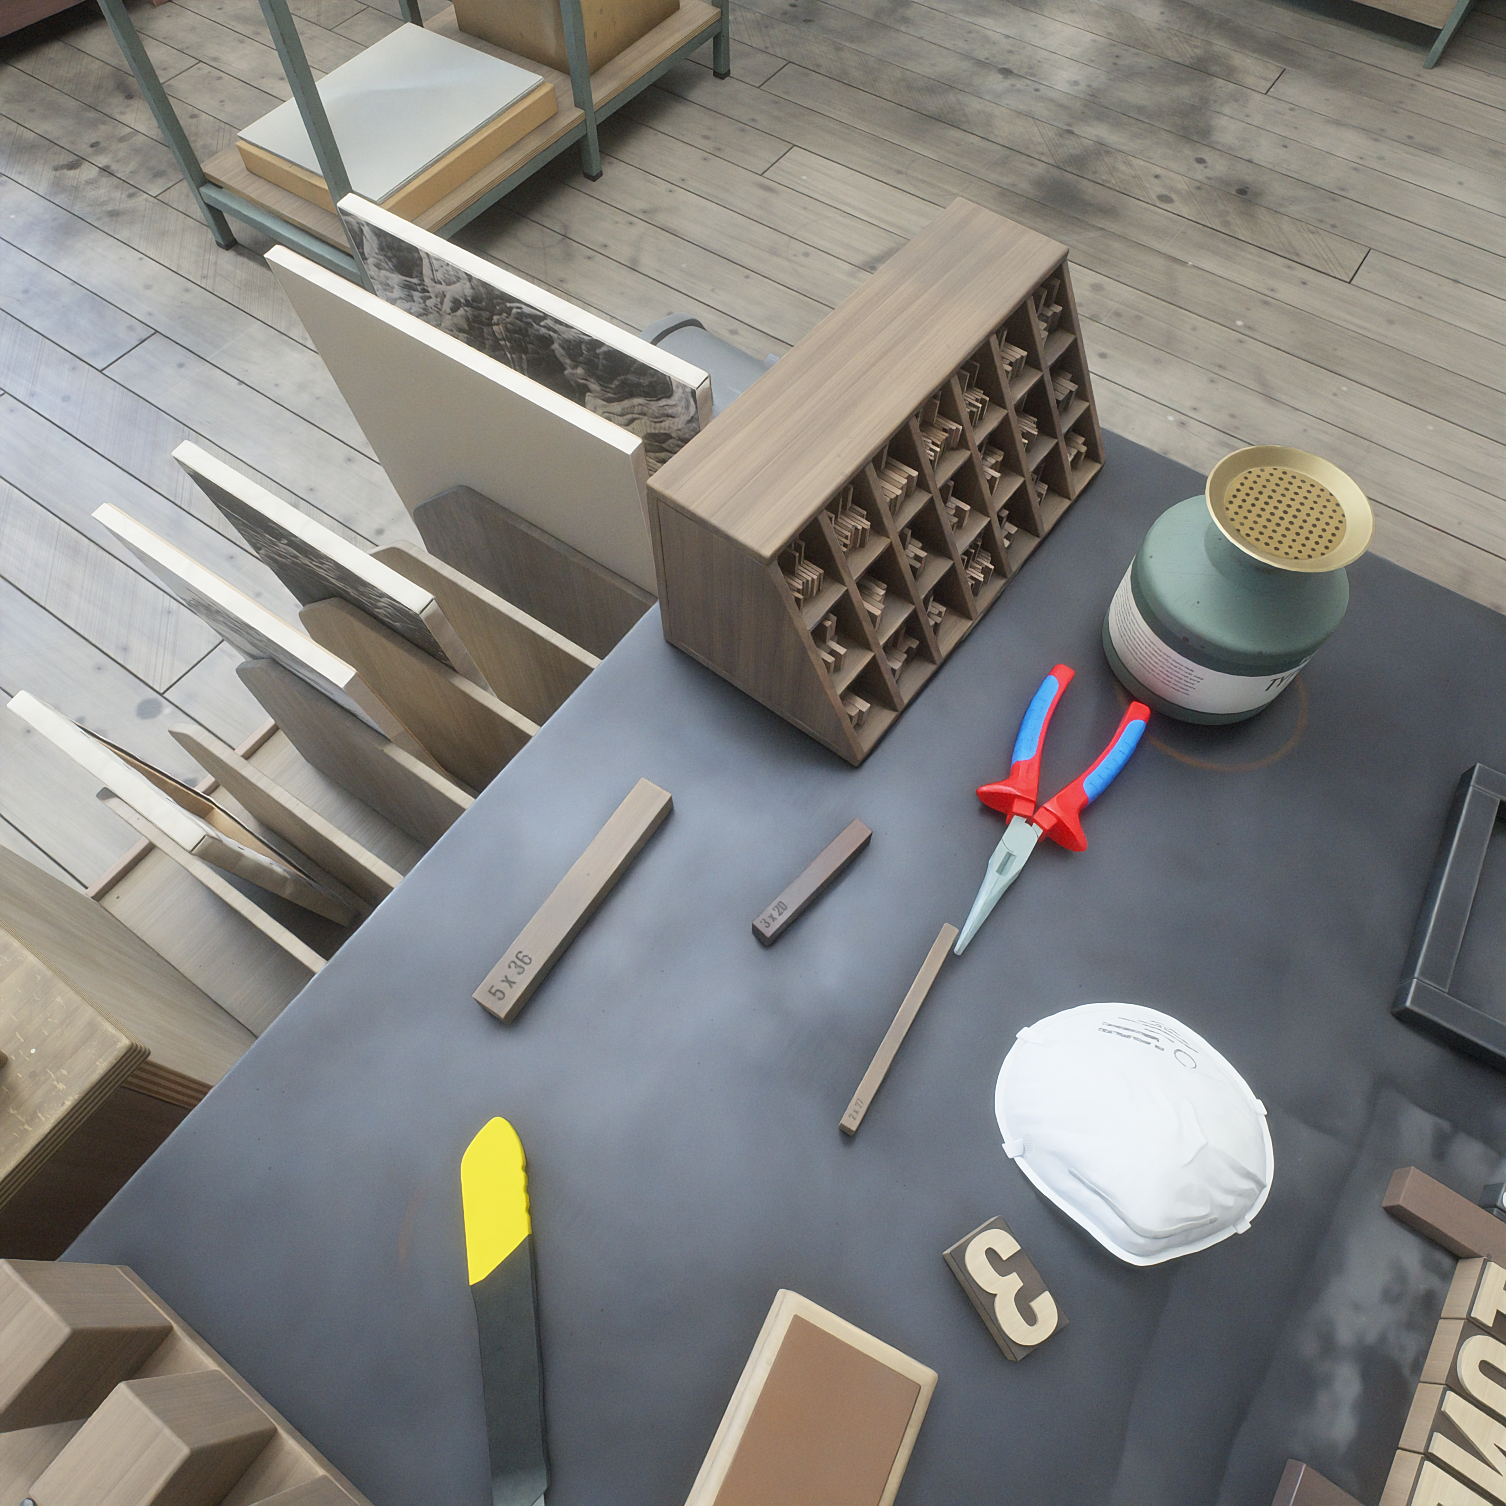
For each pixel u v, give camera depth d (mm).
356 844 845
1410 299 2161
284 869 986
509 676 1087
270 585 1779
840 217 2272
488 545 1083
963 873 577
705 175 2340
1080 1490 442
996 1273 461
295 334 2079
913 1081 523
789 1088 521
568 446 832
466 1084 520
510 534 1030
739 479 527
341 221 1852
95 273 2163
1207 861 582
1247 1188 476
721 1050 530
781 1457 394
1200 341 2093
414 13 2280
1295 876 578
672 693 632
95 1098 527
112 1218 489
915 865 579
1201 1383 461
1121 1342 469
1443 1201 483
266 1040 530
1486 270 2208
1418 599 671
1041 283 610
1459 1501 422
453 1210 493
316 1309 472
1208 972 551
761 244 2225
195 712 1657
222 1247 484
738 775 605
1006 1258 464
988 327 583
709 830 588
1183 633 566
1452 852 568
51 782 1595
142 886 1136
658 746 614
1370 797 602
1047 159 2381
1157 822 593
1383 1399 459
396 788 985
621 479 822
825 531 532
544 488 926
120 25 1813
